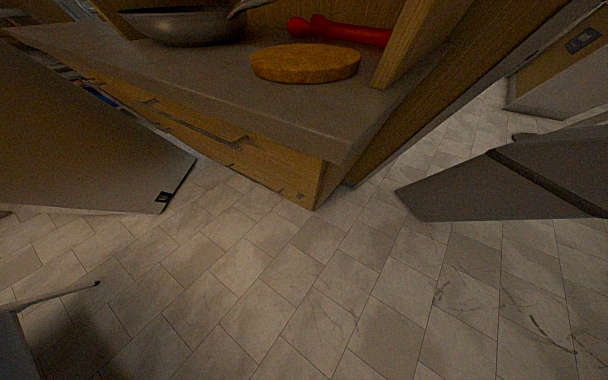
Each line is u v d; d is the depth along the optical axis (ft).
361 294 2.274
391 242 2.731
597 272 2.409
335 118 0.353
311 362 1.868
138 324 2.100
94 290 2.346
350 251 2.646
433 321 2.082
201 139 1.538
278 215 3.084
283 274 2.446
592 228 2.841
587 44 4.335
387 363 1.855
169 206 3.244
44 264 2.580
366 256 2.594
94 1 0.781
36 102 1.682
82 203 2.023
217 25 0.727
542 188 1.349
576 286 2.301
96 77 1.387
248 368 1.844
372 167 2.289
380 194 3.364
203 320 2.118
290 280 2.395
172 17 0.650
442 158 4.040
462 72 0.898
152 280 2.418
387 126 1.500
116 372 1.838
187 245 2.743
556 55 5.263
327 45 0.604
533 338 1.970
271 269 2.492
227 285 2.365
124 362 1.887
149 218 3.079
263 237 2.814
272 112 0.374
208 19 0.692
